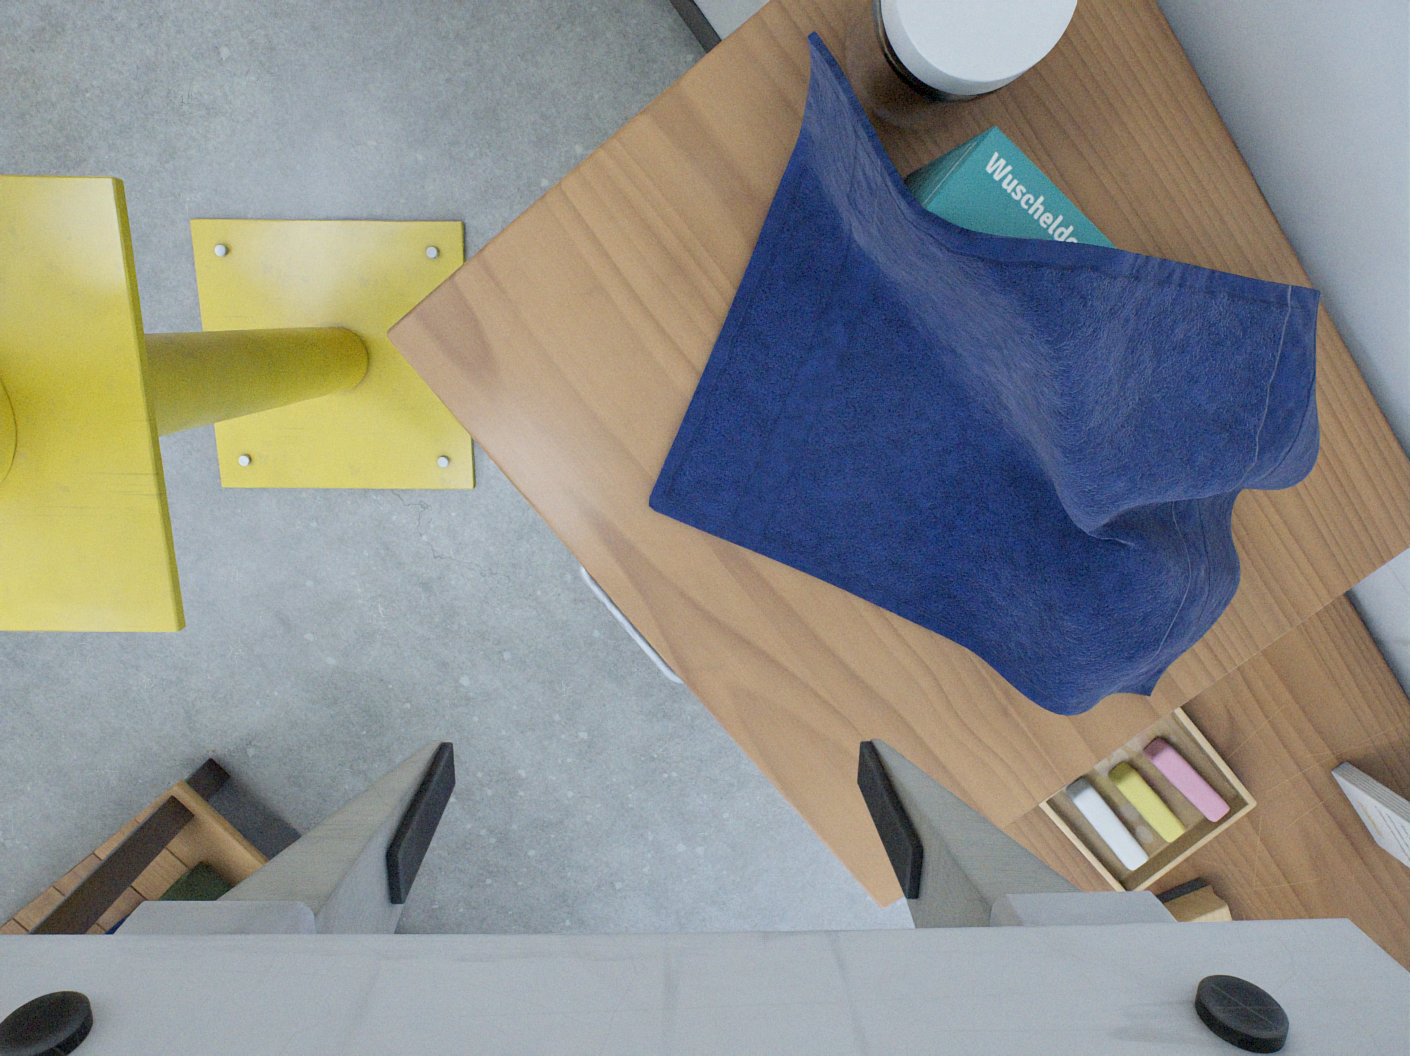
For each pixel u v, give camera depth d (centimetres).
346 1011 6.2
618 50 128.3
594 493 47.6
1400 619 63.8
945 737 52.3
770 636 50.2
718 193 43.9
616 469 47.3
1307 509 49.4
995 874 10.2
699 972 6.6
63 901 116.5
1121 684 50.0
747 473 47.2
